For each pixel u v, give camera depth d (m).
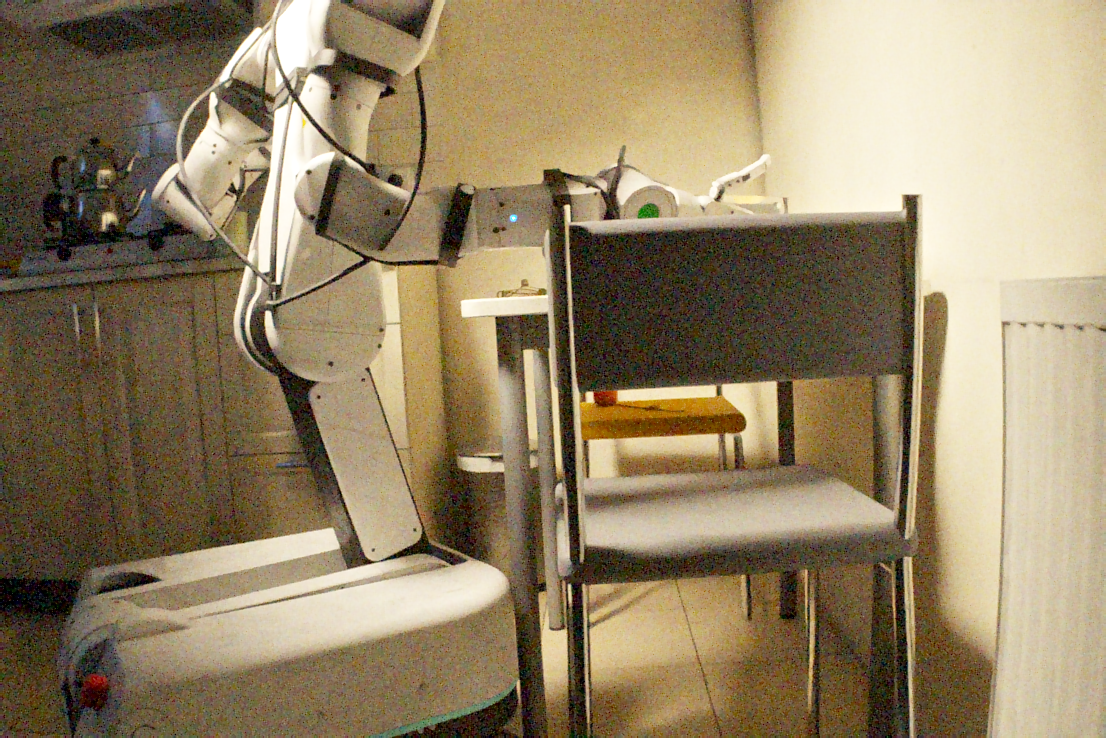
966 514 1.103
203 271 1.895
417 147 2.378
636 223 0.821
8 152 2.435
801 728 1.385
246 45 1.270
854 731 1.354
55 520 2.001
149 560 1.272
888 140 1.322
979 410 1.052
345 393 1.155
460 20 2.342
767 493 1.073
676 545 0.883
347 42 0.926
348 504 1.163
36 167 2.434
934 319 1.191
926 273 1.210
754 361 0.844
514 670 1.123
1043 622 0.705
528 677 1.238
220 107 1.319
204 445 1.964
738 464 1.870
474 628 1.049
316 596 1.085
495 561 2.177
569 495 0.863
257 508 1.977
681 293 0.830
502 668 1.088
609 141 2.352
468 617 1.043
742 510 0.995
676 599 2.095
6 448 1.991
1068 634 0.665
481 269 2.398
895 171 1.304
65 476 1.990
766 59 2.165
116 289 1.943
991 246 0.988
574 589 0.884
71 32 2.119
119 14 2.049
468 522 2.213
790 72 1.925
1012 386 0.763
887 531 0.881
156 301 1.941
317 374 1.079
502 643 1.090
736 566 0.880
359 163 0.939
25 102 2.419
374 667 0.973
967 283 1.068
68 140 2.423
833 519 0.923
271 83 1.302
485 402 2.428
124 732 0.813
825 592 1.884
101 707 0.858
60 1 1.930
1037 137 0.848
